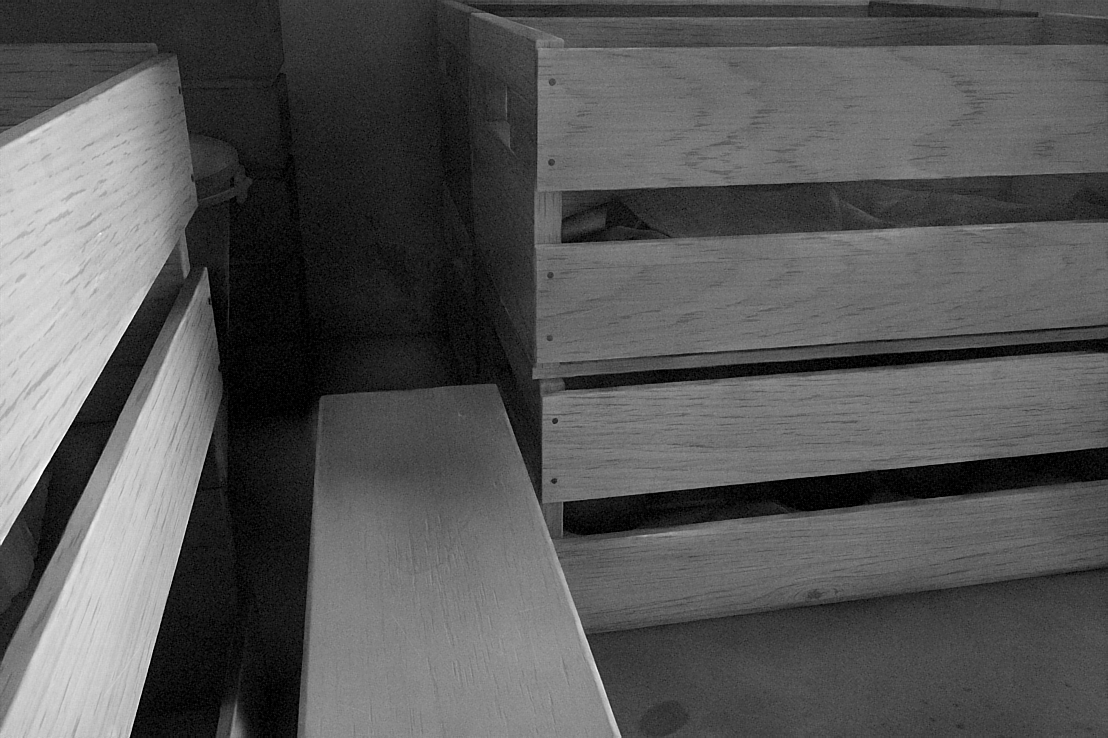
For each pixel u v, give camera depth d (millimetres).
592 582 534
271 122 732
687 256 469
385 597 322
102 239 252
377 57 907
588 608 541
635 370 502
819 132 457
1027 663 544
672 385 497
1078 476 725
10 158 189
